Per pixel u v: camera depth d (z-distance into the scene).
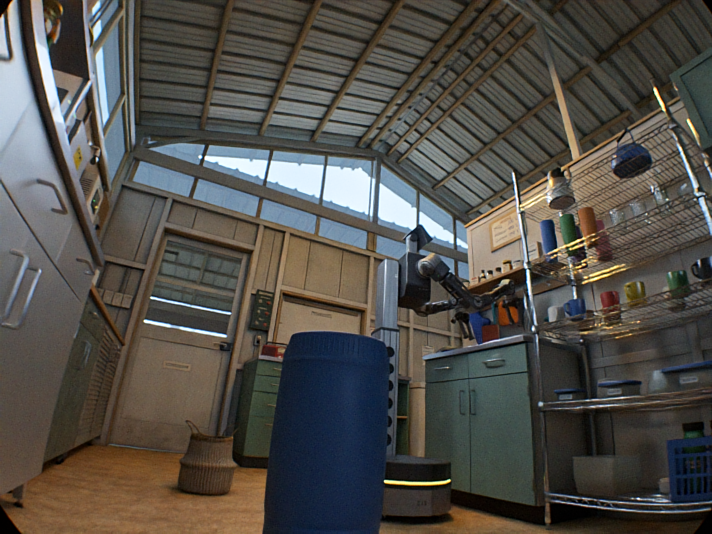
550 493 1.487
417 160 5.539
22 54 0.465
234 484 2.104
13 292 0.603
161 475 2.049
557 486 1.629
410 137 5.249
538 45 3.671
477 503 1.896
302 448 0.958
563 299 2.199
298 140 4.889
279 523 0.909
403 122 5.085
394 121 4.935
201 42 3.218
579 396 1.907
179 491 1.718
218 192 4.801
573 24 3.384
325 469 0.929
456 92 4.457
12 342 0.705
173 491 1.697
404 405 3.728
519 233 2.637
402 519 1.620
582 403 1.588
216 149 4.805
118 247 3.479
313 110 4.495
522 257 2.574
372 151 5.466
